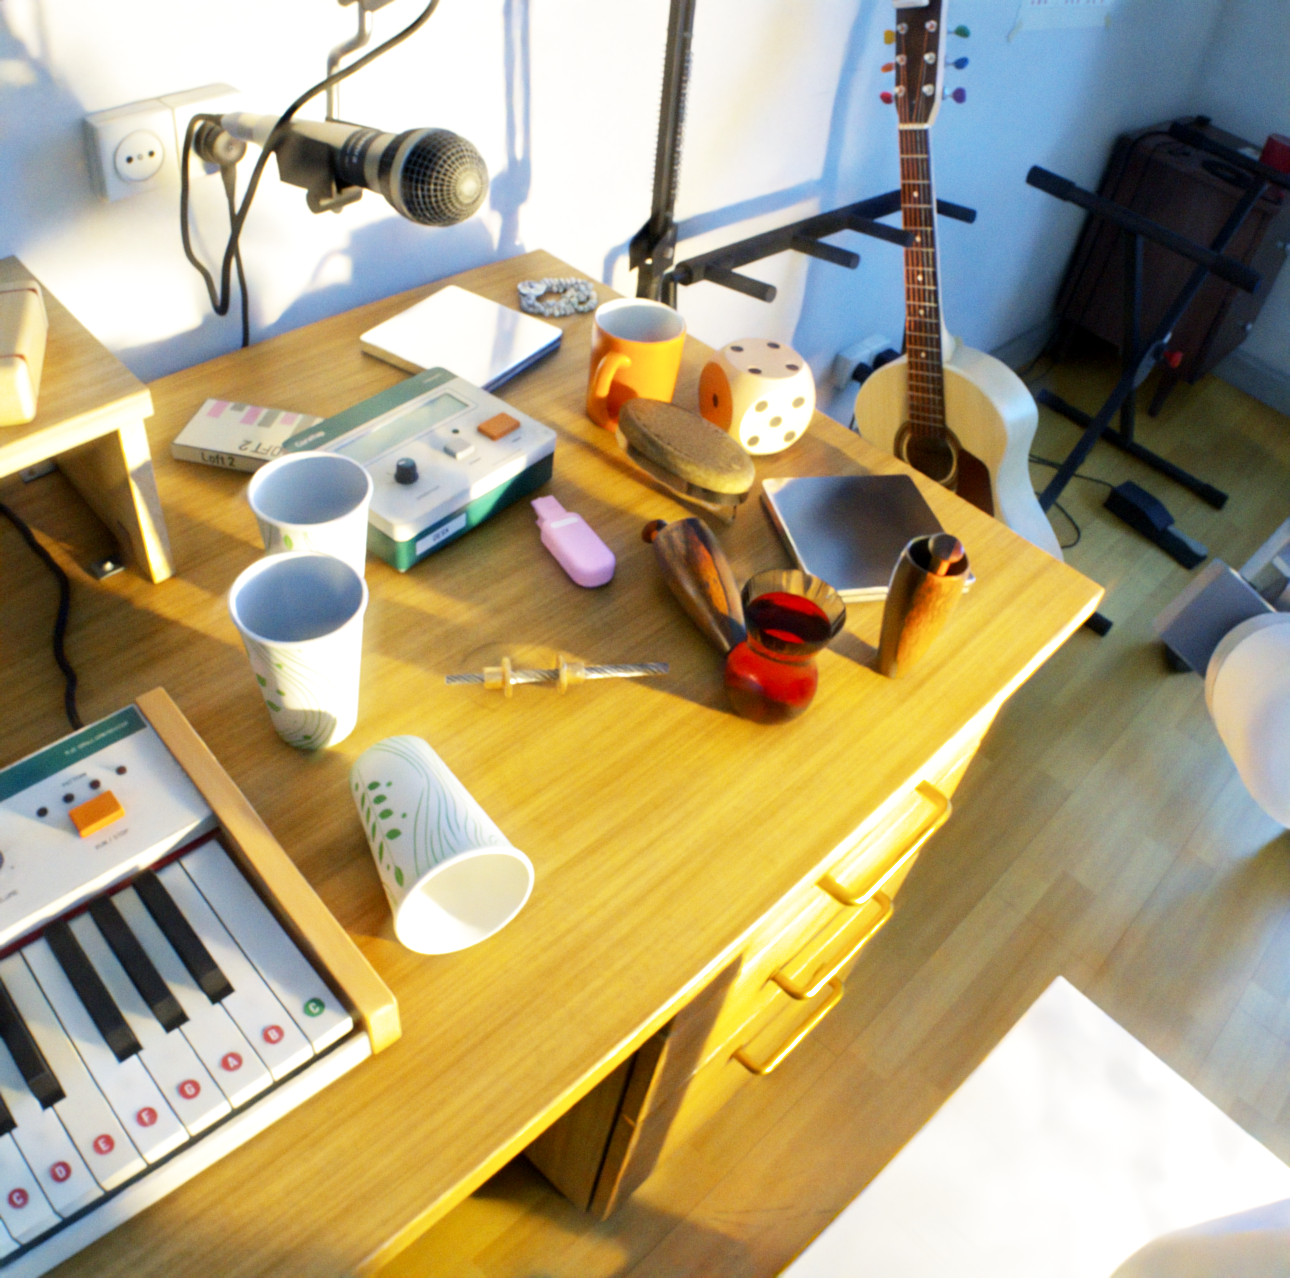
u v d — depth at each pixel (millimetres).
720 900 629
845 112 1510
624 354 889
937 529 887
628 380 906
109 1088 453
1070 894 1552
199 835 552
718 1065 961
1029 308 2536
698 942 607
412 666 727
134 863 526
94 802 536
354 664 636
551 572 812
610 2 1080
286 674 604
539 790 669
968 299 2231
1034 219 2248
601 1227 1142
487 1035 551
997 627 834
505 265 1151
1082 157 2250
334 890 599
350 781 615
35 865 510
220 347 988
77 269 832
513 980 575
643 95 1201
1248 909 1566
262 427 867
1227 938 1523
